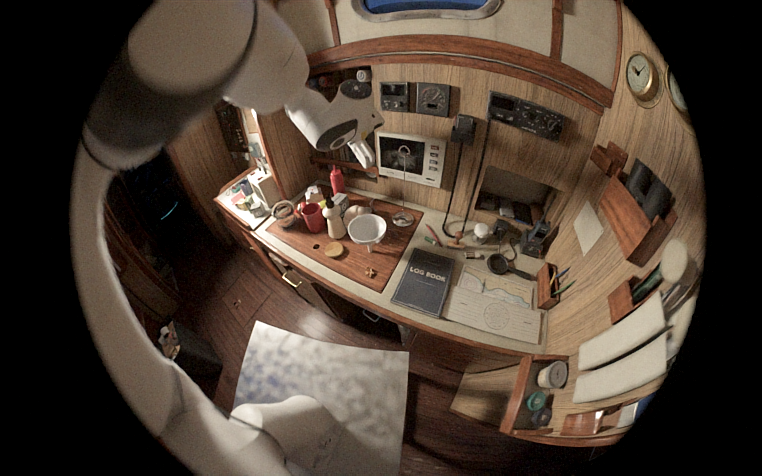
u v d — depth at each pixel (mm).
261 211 808
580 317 255
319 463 138
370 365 367
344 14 363
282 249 667
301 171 925
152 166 1436
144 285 596
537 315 418
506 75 366
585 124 301
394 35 388
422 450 492
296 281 860
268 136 667
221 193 1039
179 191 2193
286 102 181
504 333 403
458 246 637
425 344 583
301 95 319
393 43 405
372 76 550
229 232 1519
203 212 1289
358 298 510
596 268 259
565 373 191
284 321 1166
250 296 1288
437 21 316
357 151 553
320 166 1016
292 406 207
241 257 1601
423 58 437
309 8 348
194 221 2079
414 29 361
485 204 721
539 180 510
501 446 382
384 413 272
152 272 739
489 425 306
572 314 294
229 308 1164
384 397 304
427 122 590
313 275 565
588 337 192
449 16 287
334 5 334
